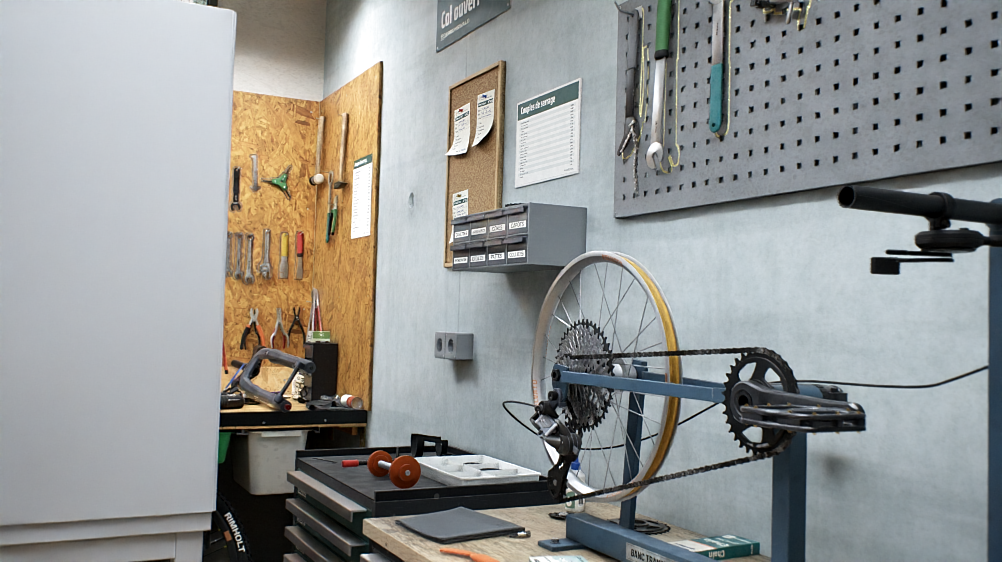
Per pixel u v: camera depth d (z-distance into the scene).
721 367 1.690
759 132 1.608
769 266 1.594
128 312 1.438
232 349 3.856
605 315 2.032
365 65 3.567
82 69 1.416
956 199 0.919
